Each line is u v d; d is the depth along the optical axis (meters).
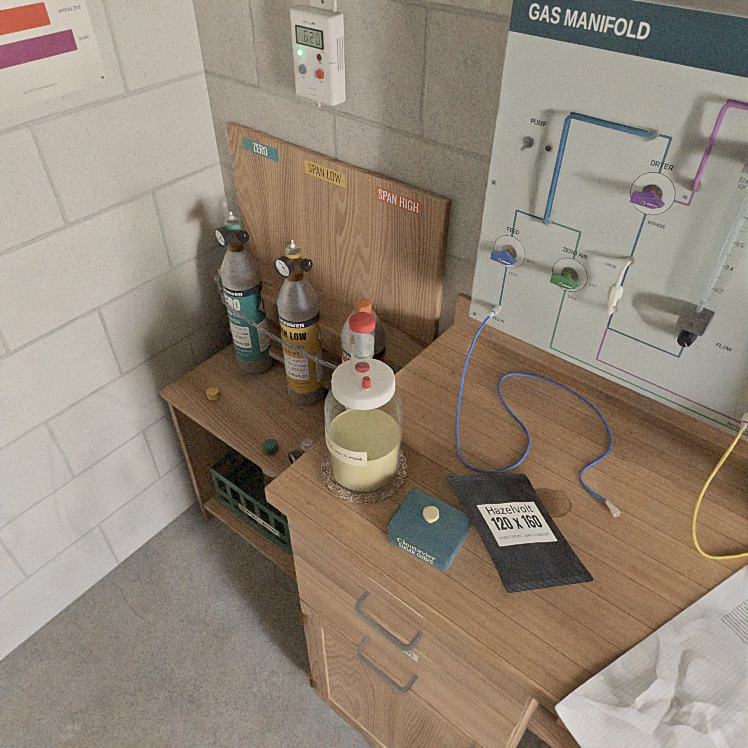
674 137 0.712
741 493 0.932
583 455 0.983
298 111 1.214
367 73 1.064
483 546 0.859
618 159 0.765
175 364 1.634
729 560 0.848
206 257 1.558
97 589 1.743
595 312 0.903
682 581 0.824
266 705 1.523
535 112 0.800
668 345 0.857
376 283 1.309
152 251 1.420
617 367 0.930
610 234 0.824
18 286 1.206
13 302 1.212
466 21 0.906
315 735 1.475
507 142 0.847
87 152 1.200
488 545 0.804
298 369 1.419
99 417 1.508
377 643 1.027
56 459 1.460
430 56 0.972
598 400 1.076
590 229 0.838
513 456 0.980
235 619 1.683
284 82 1.196
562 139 0.782
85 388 1.437
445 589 0.811
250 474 1.924
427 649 0.910
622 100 0.726
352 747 1.457
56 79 1.096
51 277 1.252
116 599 1.722
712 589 0.816
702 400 0.870
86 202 1.242
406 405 1.062
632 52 0.692
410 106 1.045
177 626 1.667
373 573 0.842
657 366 0.886
